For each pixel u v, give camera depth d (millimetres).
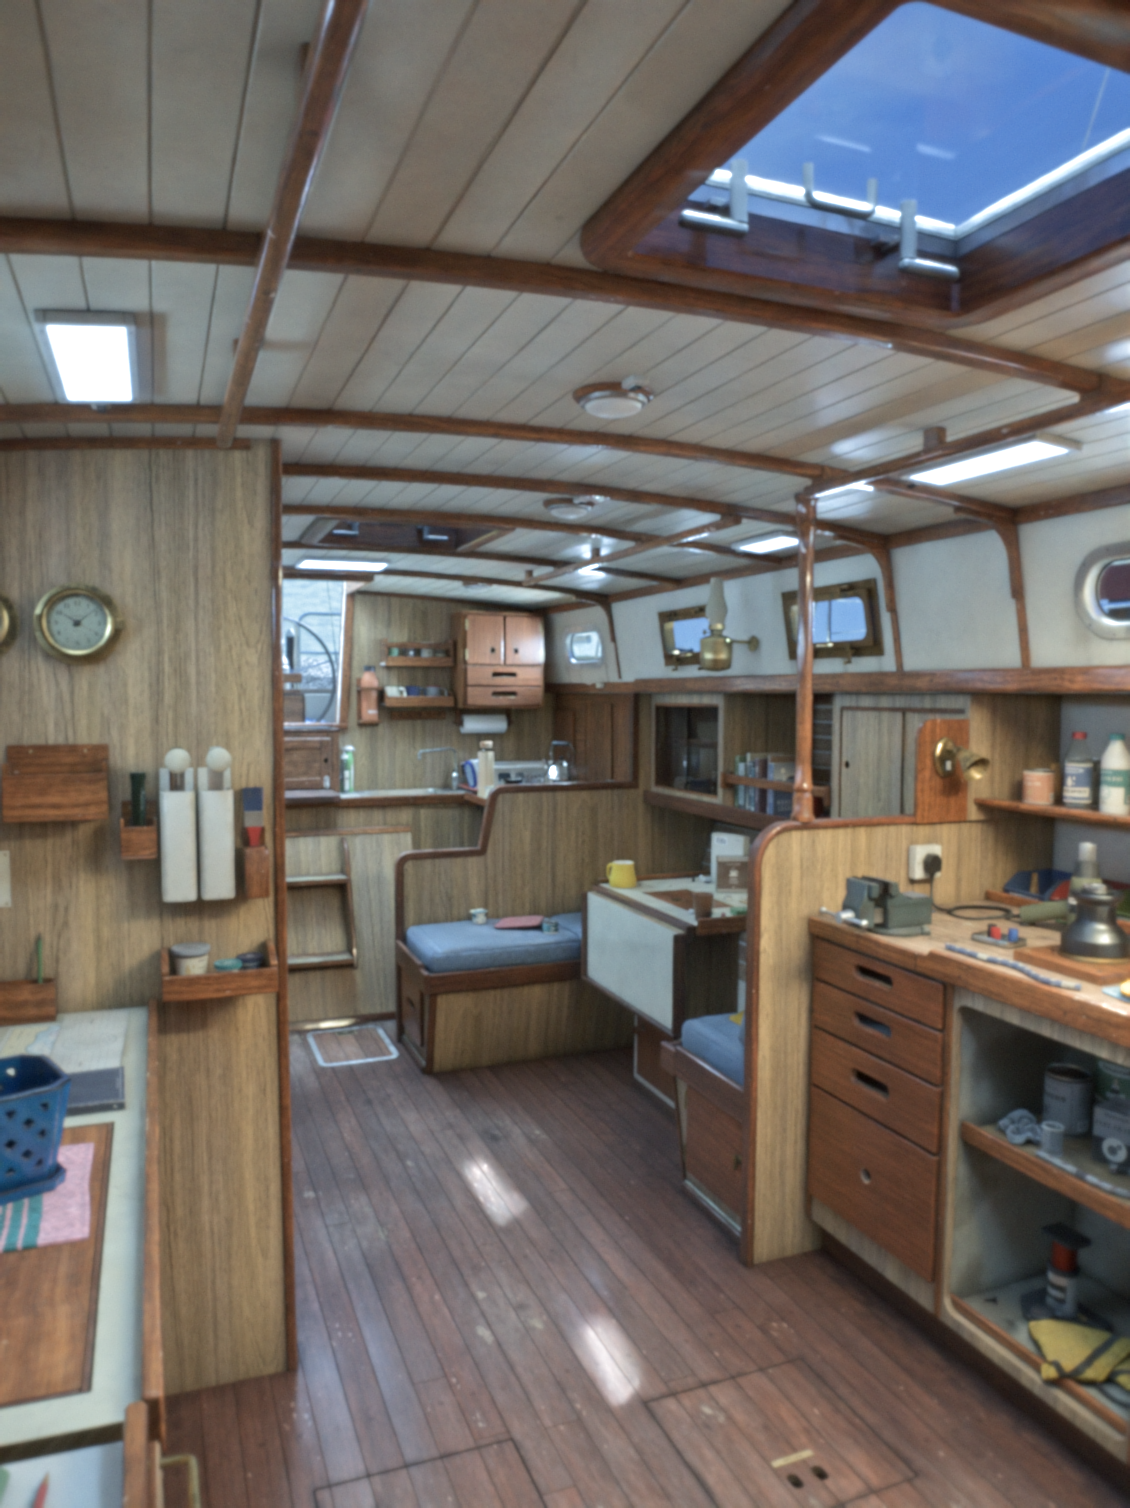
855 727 3224
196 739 1996
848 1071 2411
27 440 1851
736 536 3082
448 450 2164
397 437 2046
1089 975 1943
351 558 3890
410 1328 2283
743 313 1314
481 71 813
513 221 1097
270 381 1633
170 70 782
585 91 848
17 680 1873
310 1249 2612
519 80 829
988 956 2104
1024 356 1488
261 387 1663
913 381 1639
